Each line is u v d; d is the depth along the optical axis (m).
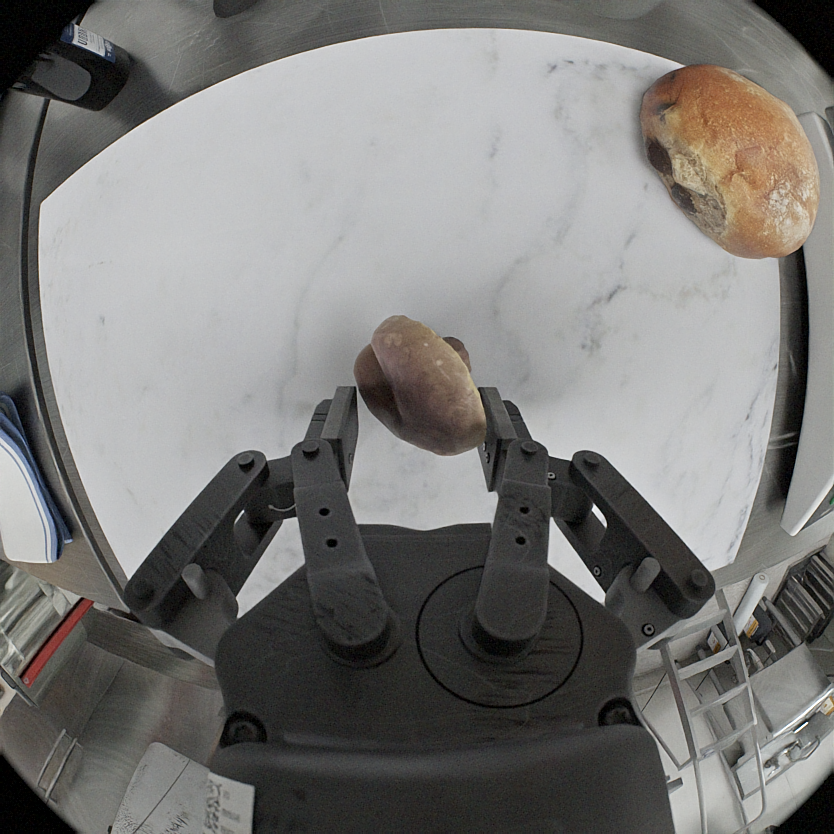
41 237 0.129
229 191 0.131
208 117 0.116
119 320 0.151
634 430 0.163
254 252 0.141
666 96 0.085
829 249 0.092
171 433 0.171
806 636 1.062
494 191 0.131
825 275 0.103
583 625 0.062
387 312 0.150
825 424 0.126
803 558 1.340
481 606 0.058
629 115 0.112
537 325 0.149
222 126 0.119
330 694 0.050
